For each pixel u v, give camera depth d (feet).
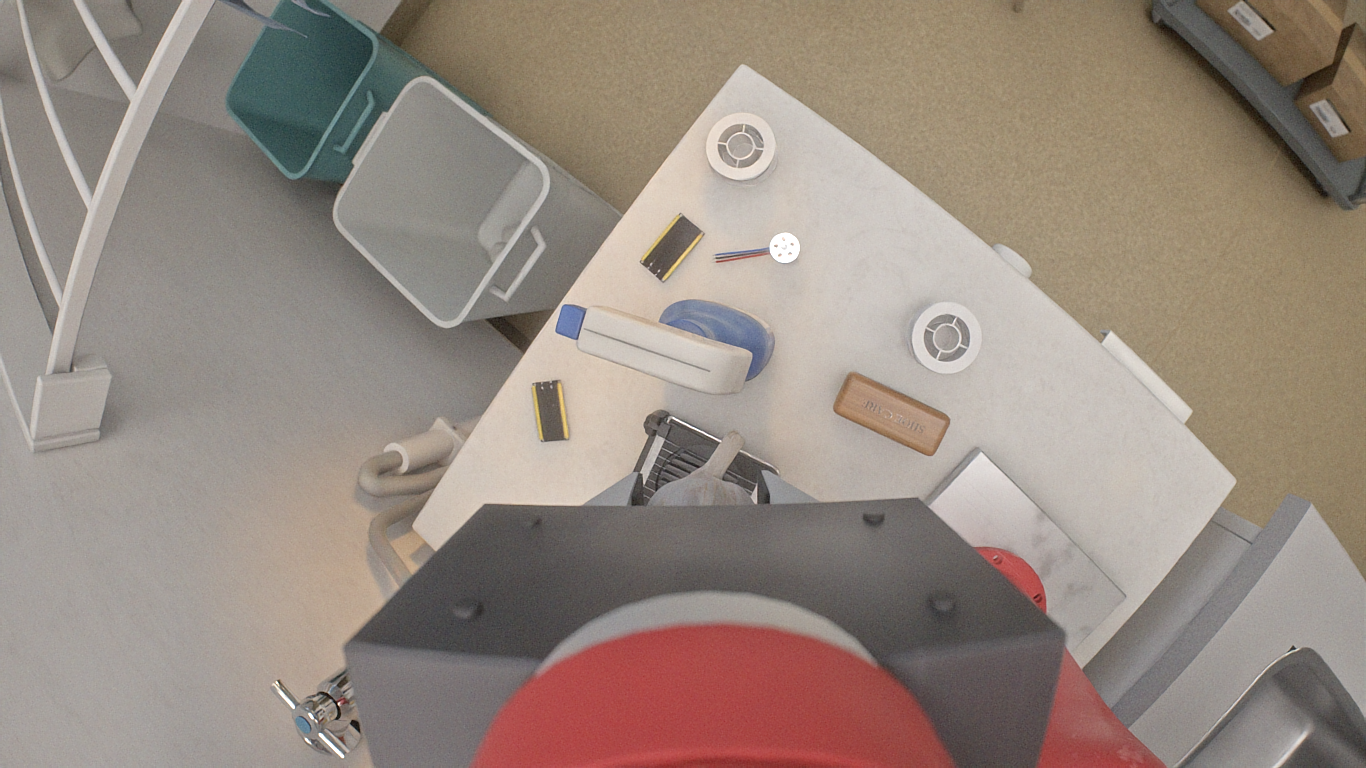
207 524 1.466
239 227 2.958
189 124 3.433
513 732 0.222
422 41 4.863
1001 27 4.066
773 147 1.580
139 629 1.040
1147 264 3.976
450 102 3.431
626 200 4.615
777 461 1.716
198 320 2.127
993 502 1.573
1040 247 4.120
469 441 1.877
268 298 2.662
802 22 4.321
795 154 1.665
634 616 0.301
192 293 2.219
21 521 0.919
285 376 2.313
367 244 3.280
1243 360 3.853
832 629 0.311
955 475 1.595
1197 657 1.337
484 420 1.863
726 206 1.704
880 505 0.592
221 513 1.540
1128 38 3.885
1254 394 3.843
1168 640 1.502
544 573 0.443
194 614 1.209
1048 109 4.047
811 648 0.254
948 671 0.326
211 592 1.305
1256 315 3.814
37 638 0.760
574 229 3.686
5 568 0.789
